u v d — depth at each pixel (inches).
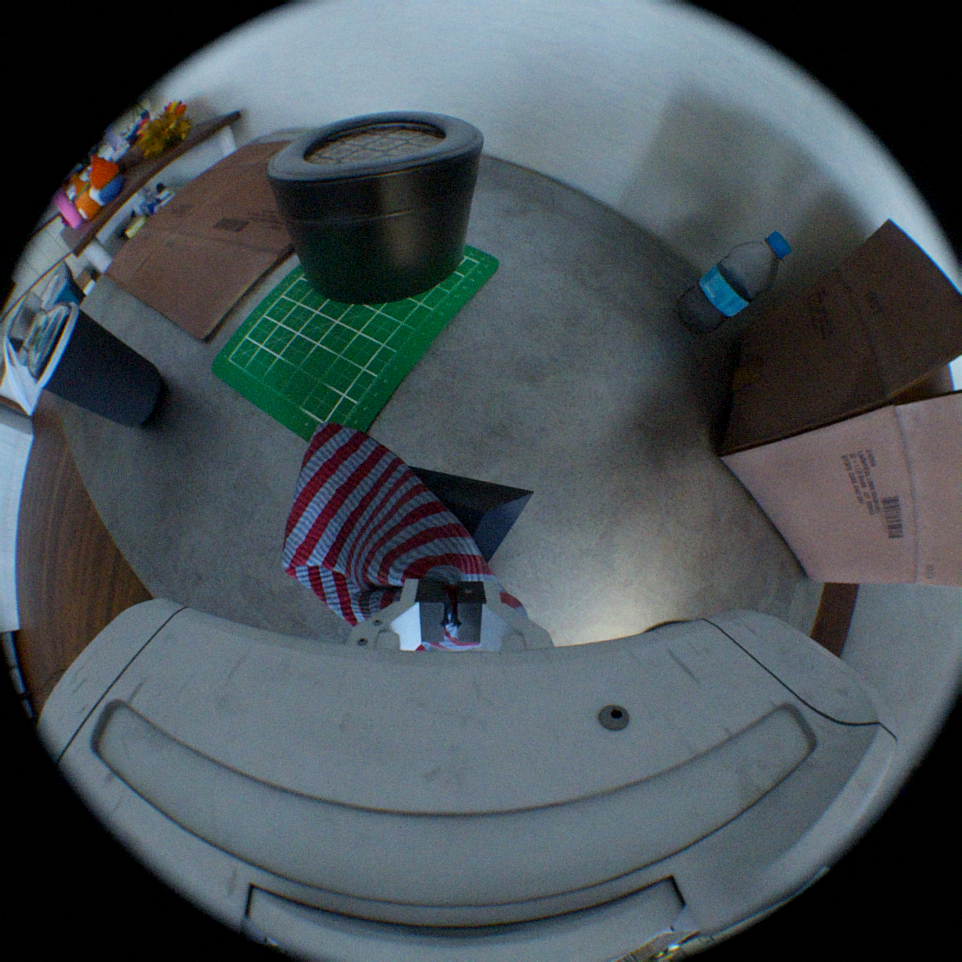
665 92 4.14
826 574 9.36
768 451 7.93
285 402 7.70
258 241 8.03
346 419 7.97
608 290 10.64
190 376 7.22
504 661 2.28
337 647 2.21
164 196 13.02
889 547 4.75
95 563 24.56
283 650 1.97
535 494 8.72
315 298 8.32
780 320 8.72
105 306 6.00
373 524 6.44
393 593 5.08
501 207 10.60
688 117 4.91
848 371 4.52
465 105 8.76
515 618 3.35
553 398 9.29
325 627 7.13
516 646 2.84
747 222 8.37
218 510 6.96
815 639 19.42
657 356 10.49
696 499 9.80
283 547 6.72
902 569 4.23
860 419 4.05
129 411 5.42
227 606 6.57
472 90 7.56
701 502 9.83
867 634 14.03
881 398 3.15
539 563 8.44
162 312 6.83
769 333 9.38
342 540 7.11
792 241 7.20
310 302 8.27
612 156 9.44
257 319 7.85
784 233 7.21
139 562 5.86
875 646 11.83
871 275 2.85
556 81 5.88
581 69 4.65
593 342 9.97
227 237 7.80
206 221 7.66
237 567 6.85
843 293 4.65
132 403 5.40
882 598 13.91
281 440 7.66
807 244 6.57
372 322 8.53
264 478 7.42
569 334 9.83
